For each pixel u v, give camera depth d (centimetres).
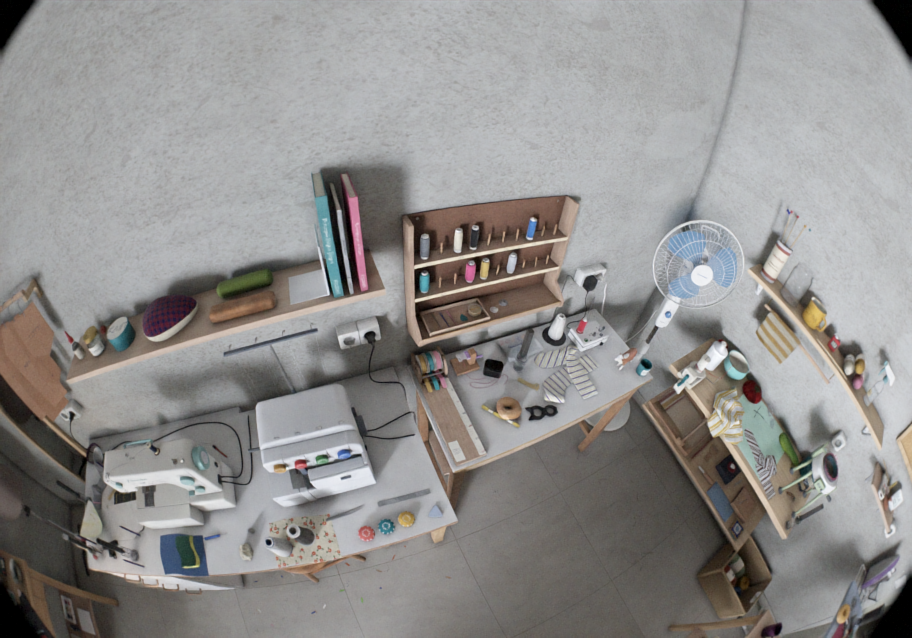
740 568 101.7
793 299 88.9
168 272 64.4
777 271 91.1
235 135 53.2
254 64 44.9
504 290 119.8
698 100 88.8
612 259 135.3
